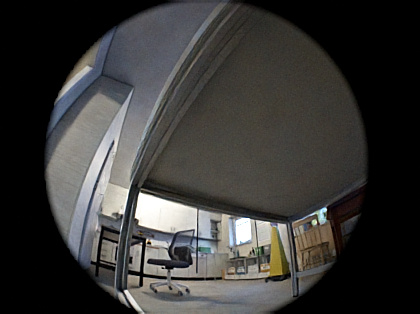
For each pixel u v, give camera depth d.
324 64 0.277
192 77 0.301
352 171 0.671
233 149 0.544
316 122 0.433
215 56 0.273
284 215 1.143
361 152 0.537
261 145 0.527
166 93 0.401
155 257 3.560
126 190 4.338
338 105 0.368
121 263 0.458
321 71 0.296
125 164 3.444
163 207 4.761
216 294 1.516
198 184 0.726
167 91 0.397
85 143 1.229
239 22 0.212
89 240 1.625
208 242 5.301
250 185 0.738
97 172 1.604
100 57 1.400
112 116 1.561
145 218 4.236
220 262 4.467
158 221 4.414
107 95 1.652
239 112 0.425
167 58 1.713
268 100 0.389
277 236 2.515
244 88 0.366
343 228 2.023
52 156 0.948
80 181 1.053
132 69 1.779
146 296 1.082
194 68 0.285
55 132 1.044
